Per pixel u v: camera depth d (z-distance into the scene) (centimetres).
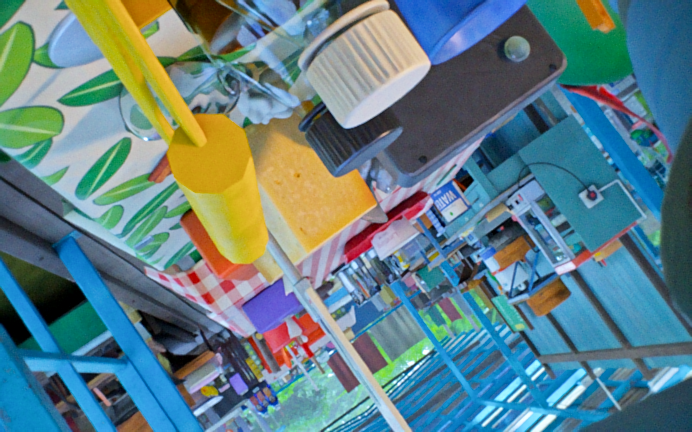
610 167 538.7
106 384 708.4
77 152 66.5
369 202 92.4
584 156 539.1
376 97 26.3
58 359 280.3
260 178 86.6
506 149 713.1
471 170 539.2
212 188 19.9
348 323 1522.5
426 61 26.6
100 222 86.8
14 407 187.4
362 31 26.0
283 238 87.3
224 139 20.1
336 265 302.8
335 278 351.1
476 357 2198.6
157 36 57.8
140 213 92.3
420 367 2967.8
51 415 187.8
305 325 1214.8
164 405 392.5
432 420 1841.8
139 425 670.5
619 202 536.3
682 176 6.6
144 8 39.4
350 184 92.1
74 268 398.5
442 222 652.1
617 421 6.6
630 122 1091.4
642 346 709.1
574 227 533.7
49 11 46.9
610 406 970.5
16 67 49.8
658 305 636.9
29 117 56.4
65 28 48.5
